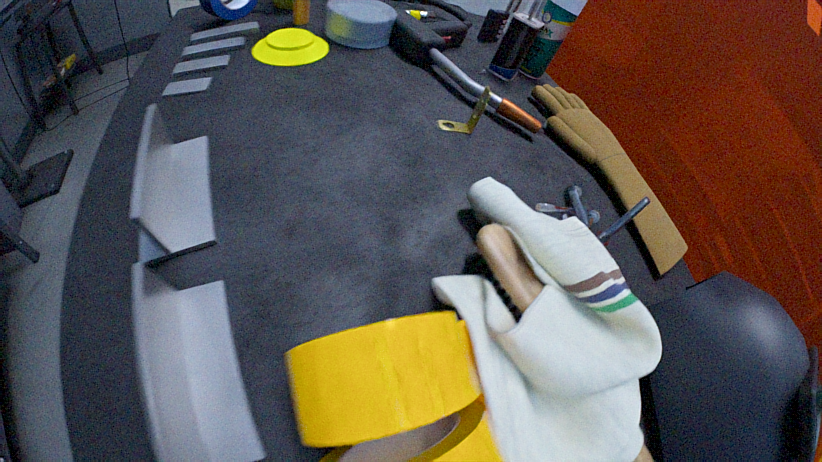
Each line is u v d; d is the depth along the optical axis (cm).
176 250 16.7
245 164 22.6
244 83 27.8
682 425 16.4
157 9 125.3
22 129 64.8
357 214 23.3
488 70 44.4
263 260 19.1
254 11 38.2
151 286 12.2
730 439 12.0
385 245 22.5
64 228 74.4
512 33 37.8
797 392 8.6
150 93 23.5
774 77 34.8
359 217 23.2
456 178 28.5
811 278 32.9
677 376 18.4
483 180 23.9
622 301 18.5
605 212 33.5
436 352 10.9
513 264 20.6
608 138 37.3
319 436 9.1
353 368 9.7
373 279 20.8
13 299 44.9
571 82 104.7
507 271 20.2
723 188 59.6
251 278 18.2
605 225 32.1
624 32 76.1
